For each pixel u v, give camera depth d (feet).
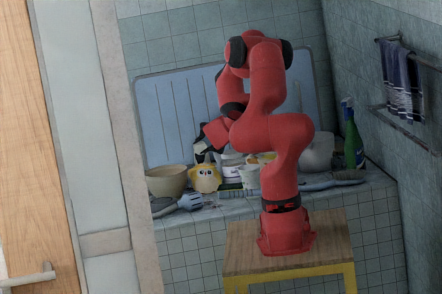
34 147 7.478
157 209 13.427
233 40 11.950
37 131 7.458
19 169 7.507
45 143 7.473
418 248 12.511
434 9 10.541
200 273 13.142
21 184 7.526
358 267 13.126
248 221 12.337
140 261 8.155
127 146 7.993
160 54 15.211
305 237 11.326
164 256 13.104
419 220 12.292
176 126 15.097
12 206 7.555
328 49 15.159
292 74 14.957
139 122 15.083
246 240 11.758
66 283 7.657
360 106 14.016
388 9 12.047
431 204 11.748
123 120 7.958
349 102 13.262
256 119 11.291
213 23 15.128
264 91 11.383
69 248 7.610
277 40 11.979
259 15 15.105
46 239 7.598
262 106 11.353
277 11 15.093
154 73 14.959
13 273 7.645
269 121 11.236
